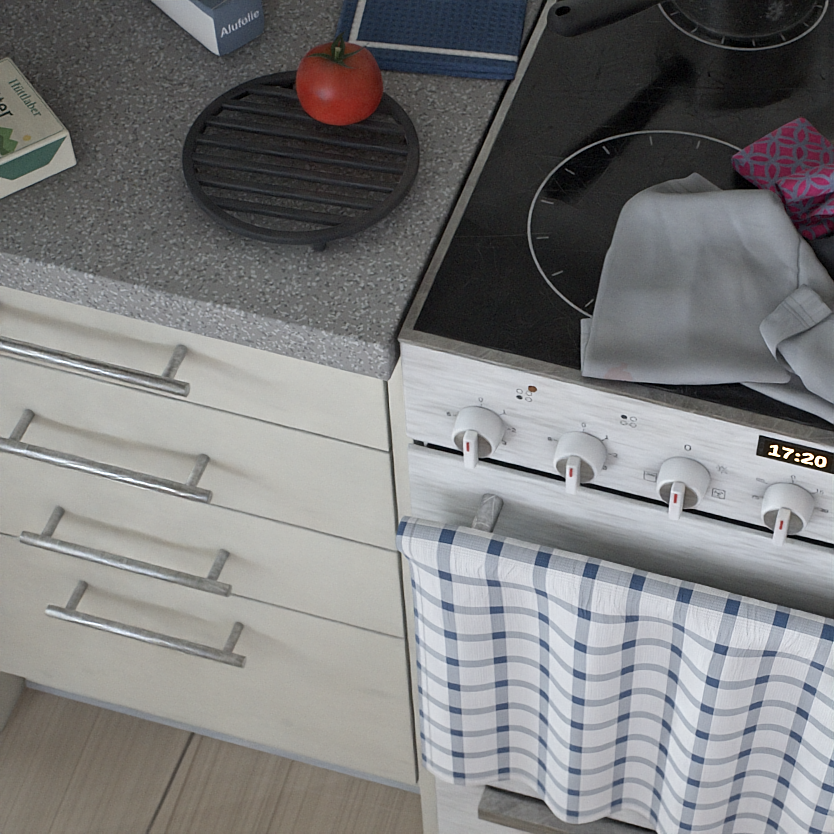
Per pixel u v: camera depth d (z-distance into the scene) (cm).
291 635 194.7
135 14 166.8
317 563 182.7
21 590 202.6
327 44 155.8
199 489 171.2
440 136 160.1
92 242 152.7
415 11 167.3
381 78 156.4
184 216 154.5
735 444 147.6
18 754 230.3
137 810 226.9
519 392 149.7
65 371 169.5
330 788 229.3
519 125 160.8
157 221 154.1
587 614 157.1
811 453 145.8
